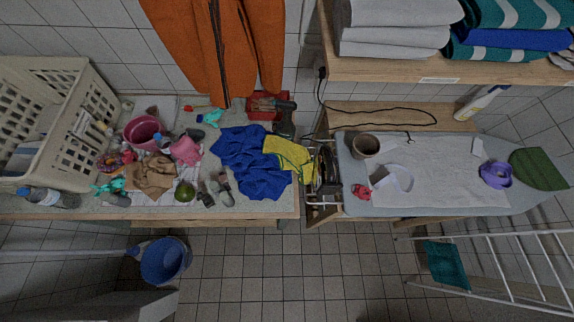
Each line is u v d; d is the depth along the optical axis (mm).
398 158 892
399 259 1530
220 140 888
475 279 1368
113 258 1375
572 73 517
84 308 877
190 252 1433
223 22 570
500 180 809
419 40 448
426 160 894
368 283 1457
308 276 1460
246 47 655
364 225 1624
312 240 1562
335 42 528
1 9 644
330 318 1362
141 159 841
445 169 879
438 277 1249
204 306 1363
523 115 1112
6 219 730
